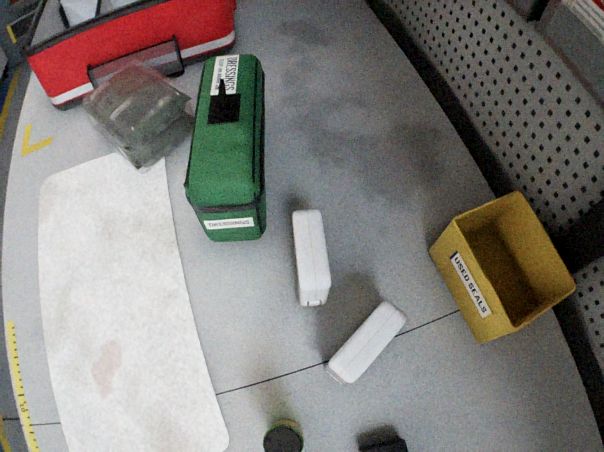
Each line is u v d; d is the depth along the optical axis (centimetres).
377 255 44.5
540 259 40.1
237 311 39.9
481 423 36.2
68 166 45.8
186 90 53.7
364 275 43.2
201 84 38.9
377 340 31.9
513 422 36.3
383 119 54.2
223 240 41.3
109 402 32.7
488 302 35.8
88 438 30.1
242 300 40.5
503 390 38.1
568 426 35.9
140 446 31.1
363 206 47.3
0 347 103.9
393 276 43.5
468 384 38.3
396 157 51.3
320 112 53.7
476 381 38.5
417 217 47.3
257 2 66.1
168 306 38.7
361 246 44.8
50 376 32.8
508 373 39.0
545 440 35.2
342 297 41.8
